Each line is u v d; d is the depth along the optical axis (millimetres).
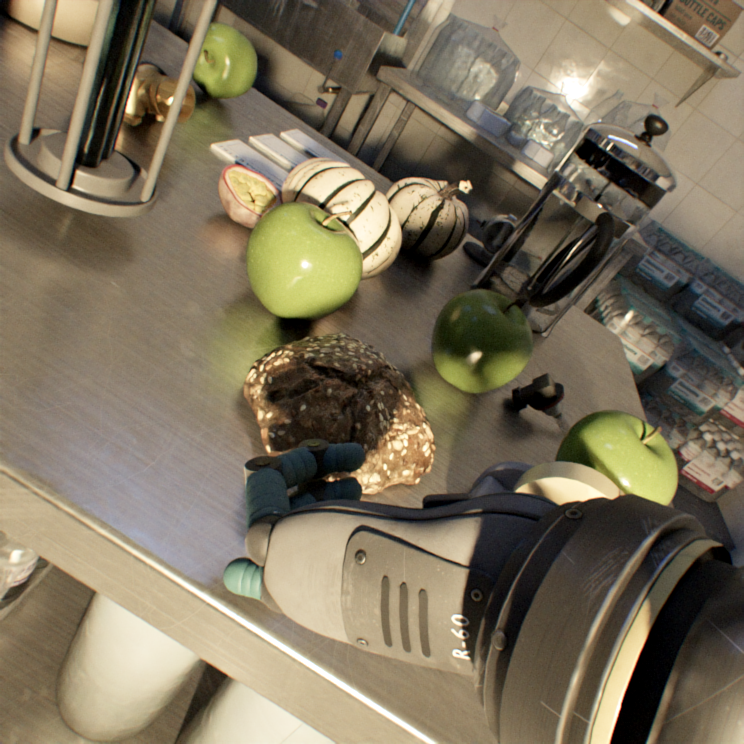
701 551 106
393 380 331
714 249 2417
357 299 472
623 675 93
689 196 2353
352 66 1904
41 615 704
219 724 560
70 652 619
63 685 627
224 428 286
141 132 497
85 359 273
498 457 401
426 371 441
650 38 2154
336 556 147
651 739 86
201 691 733
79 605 734
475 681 118
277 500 181
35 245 315
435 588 132
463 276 658
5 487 218
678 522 113
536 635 101
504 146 1876
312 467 217
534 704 99
